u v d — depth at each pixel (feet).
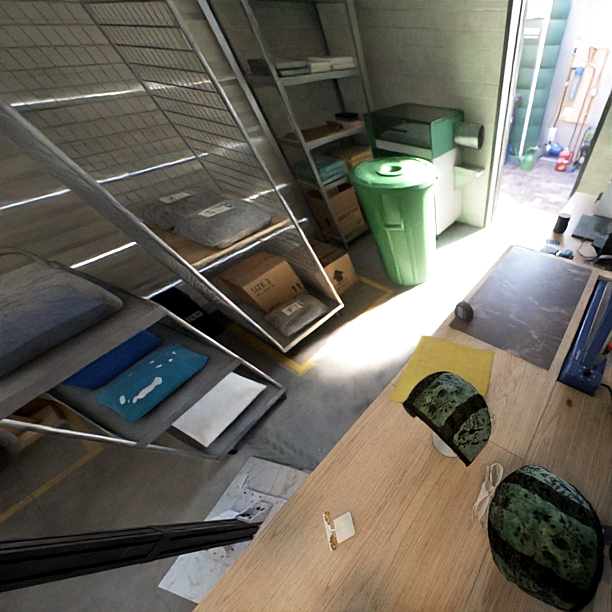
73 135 4.067
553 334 2.582
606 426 2.002
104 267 4.902
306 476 2.966
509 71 6.201
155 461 4.496
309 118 6.887
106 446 4.647
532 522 0.914
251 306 6.077
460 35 5.985
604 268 3.797
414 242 6.266
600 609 1.324
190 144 4.324
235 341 6.175
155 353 3.642
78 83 3.927
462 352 2.433
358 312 6.817
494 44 5.806
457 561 1.496
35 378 2.304
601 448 1.899
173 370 3.476
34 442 4.681
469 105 6.928
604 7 10.170
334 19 6.387
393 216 5.536
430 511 1.647
